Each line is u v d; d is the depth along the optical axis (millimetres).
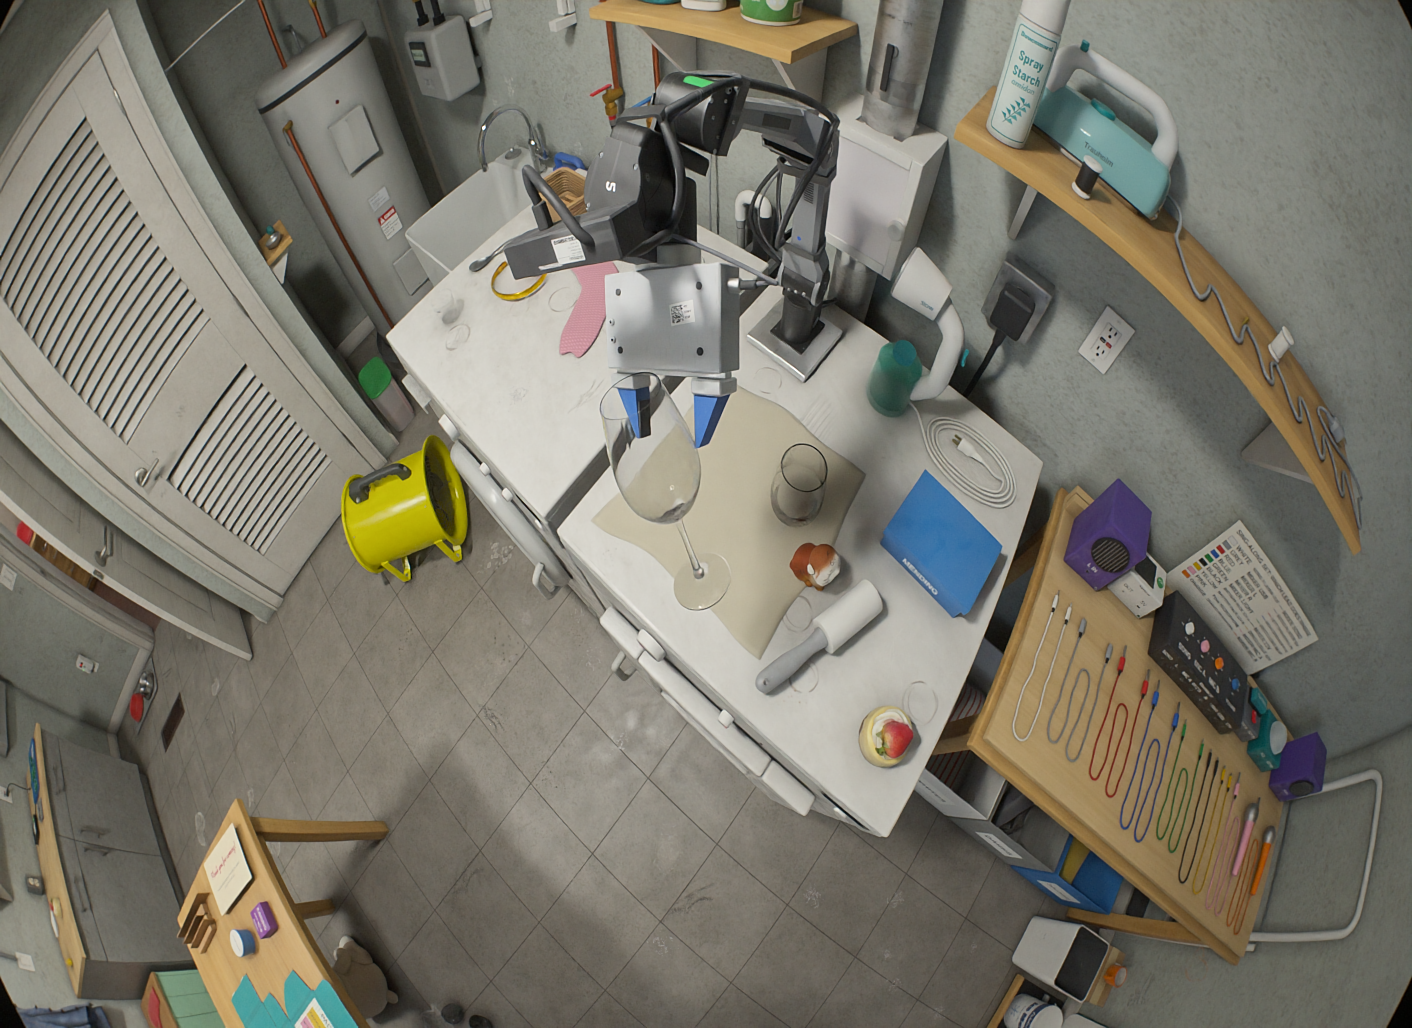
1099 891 1067
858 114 698
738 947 1283
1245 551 566
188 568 1216
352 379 2080
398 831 1399
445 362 960
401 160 1619
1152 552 833
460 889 1334
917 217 770
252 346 1204
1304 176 216
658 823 1454
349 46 1110
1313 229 240
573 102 1233
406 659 1664
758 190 688
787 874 1377
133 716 1360
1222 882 510
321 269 1933
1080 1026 857
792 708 681
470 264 1075
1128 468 787
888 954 1239
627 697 1623
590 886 1366
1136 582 752
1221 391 526
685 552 779
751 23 612
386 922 1249
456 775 1499
